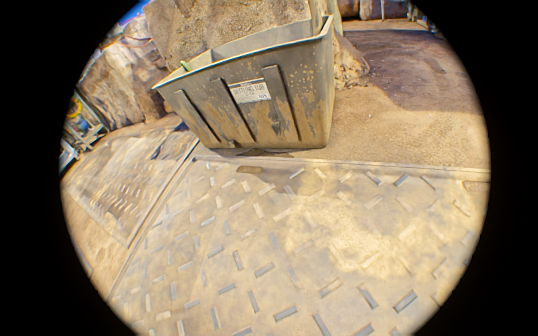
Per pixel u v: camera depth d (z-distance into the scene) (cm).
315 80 44.9
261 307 37.5
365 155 59.0
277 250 46.2
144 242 61.1
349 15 244.8
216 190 68.4
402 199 44.3
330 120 69.6
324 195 53.3
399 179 48.1
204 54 86.3
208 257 50.1
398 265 34.6
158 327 38.1
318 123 57.1
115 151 148.3
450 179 42.4
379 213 44.3
